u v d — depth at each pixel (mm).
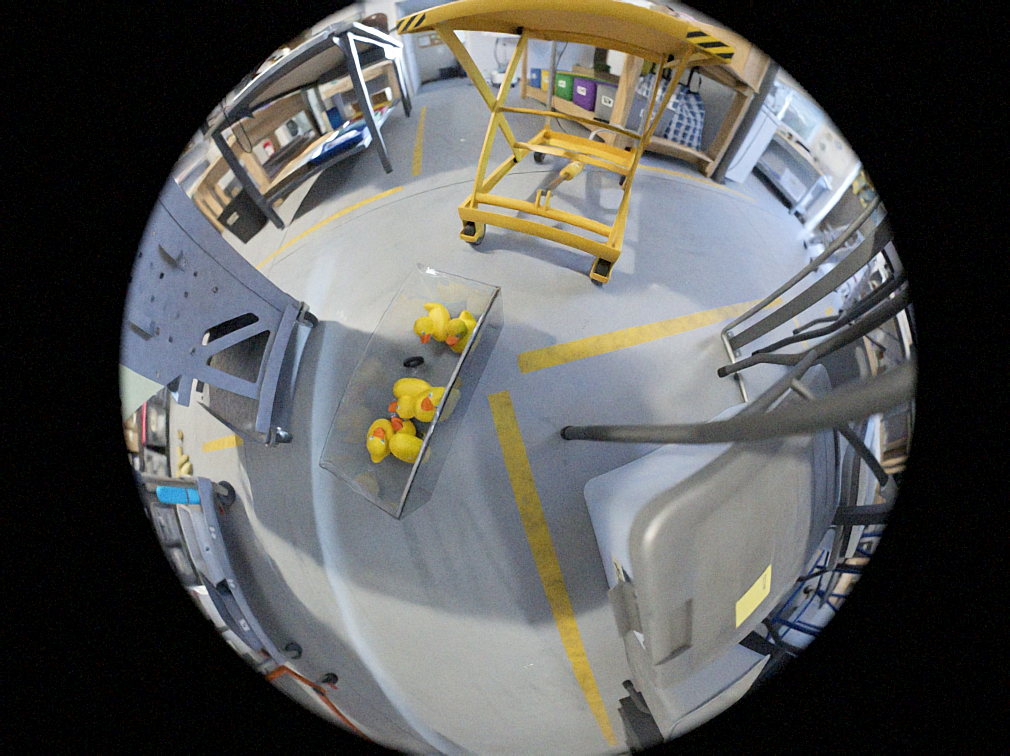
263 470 424
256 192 449
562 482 463
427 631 329
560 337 556
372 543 403
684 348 556
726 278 647
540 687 252
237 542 298
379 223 689
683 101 543
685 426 212
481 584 388
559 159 828
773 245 794
